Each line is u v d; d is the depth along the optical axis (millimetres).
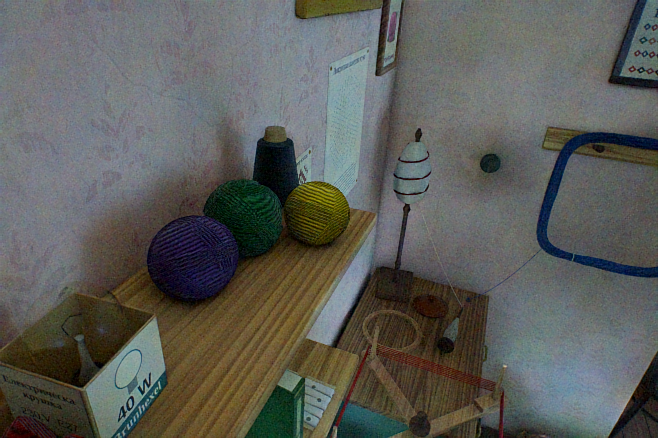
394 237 1741
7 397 283
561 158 1315
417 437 971
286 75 713
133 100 422
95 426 271
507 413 1917
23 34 312
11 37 305
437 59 1397
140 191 458
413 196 1446
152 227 488
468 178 1528
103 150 401
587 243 1474
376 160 1477
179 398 335
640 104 1250
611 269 1361
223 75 550
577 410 1776
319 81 851
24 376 264
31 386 267
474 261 1657
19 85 318
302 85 780
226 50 544
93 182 399
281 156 567
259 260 502
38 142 341
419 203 1638
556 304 1610
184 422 318
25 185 339
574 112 1320
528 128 1386
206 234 406
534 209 1490
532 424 1892
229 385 348
